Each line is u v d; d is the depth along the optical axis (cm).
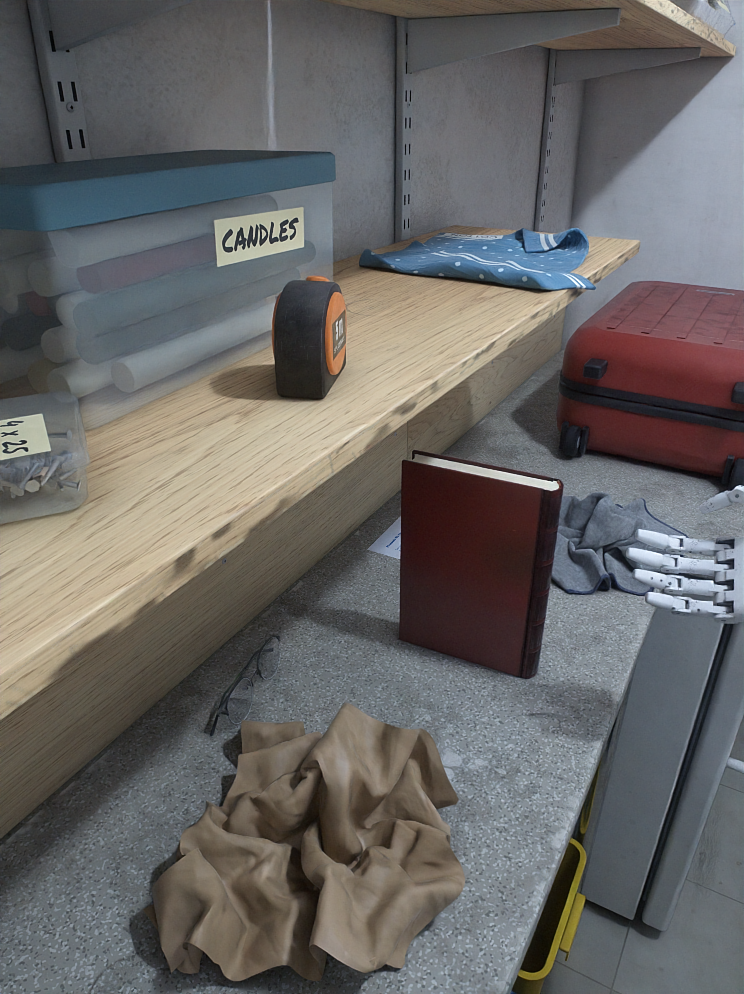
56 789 67.1
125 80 57.0
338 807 58.2
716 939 141.6
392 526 109.6
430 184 106.4
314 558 100.0
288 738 69.3
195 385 48.6
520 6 76.8
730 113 147.9
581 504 106.1
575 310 182.0
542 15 80.6
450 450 133.5
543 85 136.8
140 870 60.2
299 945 52.3
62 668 26.2
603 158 163.8
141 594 29.1
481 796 66.8
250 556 86.2
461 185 115.7
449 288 73.9
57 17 48.5
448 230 108.2
